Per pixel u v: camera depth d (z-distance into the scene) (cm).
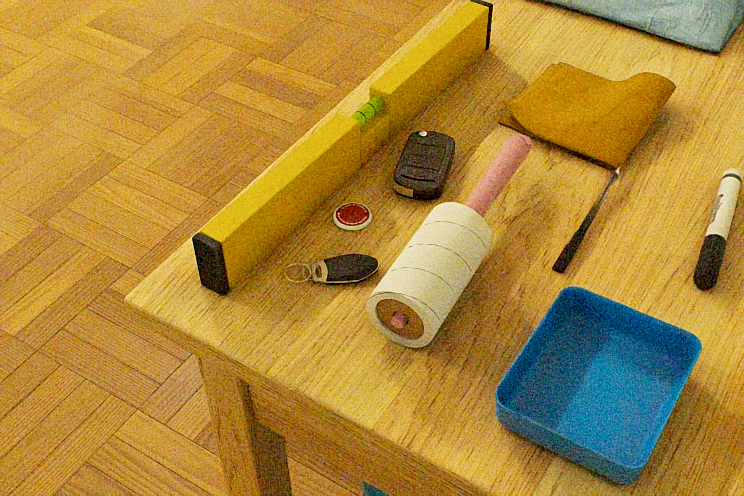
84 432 152.5
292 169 70.7
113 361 163.0
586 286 68.6
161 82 224.0
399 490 71.1
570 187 76.5
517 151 74.4
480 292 68.2
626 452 57.9
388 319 63.9
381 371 63.1
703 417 60.2
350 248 71.7
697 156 79.2
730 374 62.7
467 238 65.7
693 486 56.6
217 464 148.0
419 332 63.1
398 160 79.2
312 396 61.8
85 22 243.9
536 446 58.8
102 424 153.6
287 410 73.2
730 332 65.3
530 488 56.6
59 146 206.6
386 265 70.3
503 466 57.7
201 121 212.7
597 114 80.1
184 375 160.7
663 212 74.3
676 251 71.1
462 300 67.7
